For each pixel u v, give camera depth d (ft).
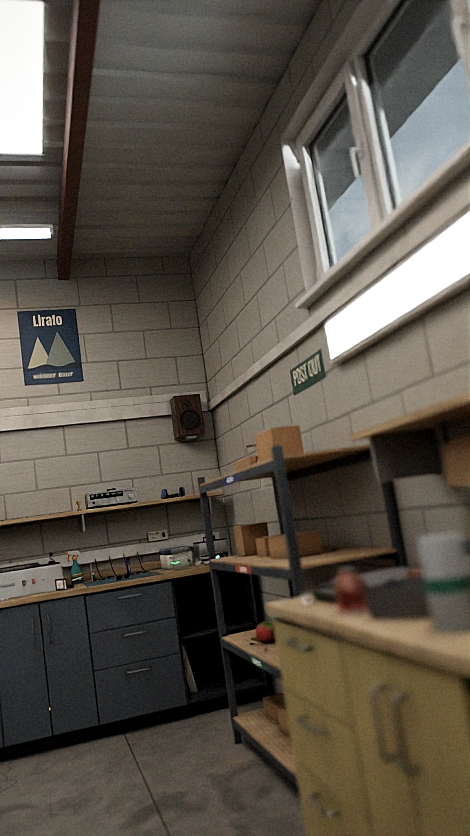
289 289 11.347
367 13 8.482
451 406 5.834
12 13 8.625
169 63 10.069
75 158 11.234
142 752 11.885
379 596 5.296
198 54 9.967
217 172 13.474
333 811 6.078
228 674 11.759
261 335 12.871
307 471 11.245
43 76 9.942
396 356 8.326
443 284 6.977
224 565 11.119
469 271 6.567
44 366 15.908
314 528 11.338
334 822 6.081
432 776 4.381
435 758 4.325
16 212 14.002
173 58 9.973
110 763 11.557
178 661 13.541
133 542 15.780
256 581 14.734
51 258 16.388
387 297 8.051
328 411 10.358
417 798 4.597
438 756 4.288
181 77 10.466
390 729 4.875
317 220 10.605
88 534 15.525
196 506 16.356
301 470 11.491
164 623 13.596
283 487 8.256
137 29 9.283
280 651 7.044
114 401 16.144
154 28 9.312
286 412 12.035
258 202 12.337
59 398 15.892
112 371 16.366
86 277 16.605
